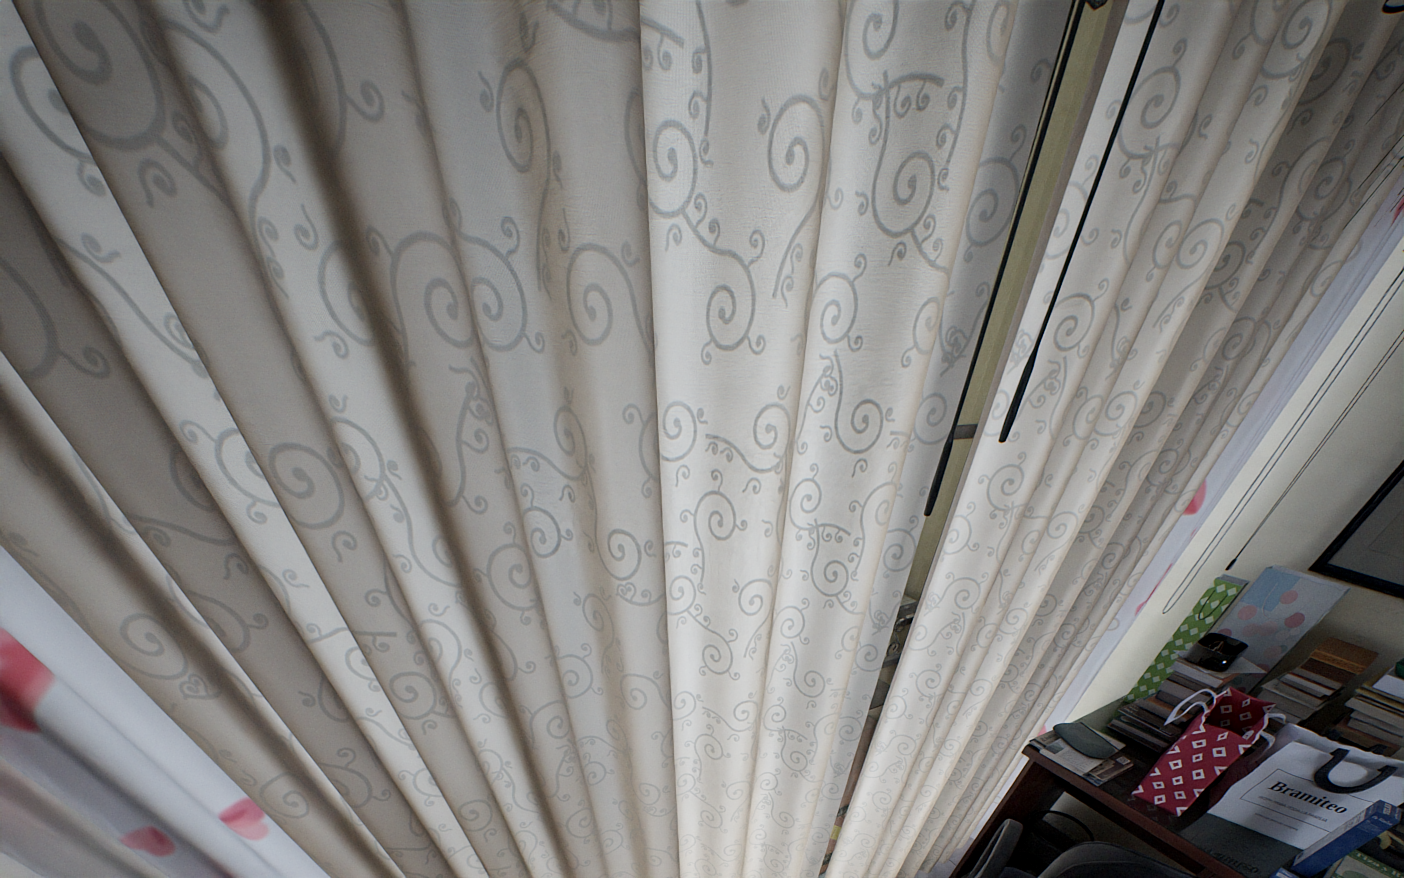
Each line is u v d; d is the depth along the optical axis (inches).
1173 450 39.06
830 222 19.84
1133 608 57.20
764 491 23.18
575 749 27.67
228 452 15.86
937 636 41.23
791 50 13.97
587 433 18.75
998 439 28.16
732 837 43.28
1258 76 22.73
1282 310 33.97
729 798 39.46
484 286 16.29
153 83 9.32
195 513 13.85
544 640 22.26
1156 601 64.45
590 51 11.98
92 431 11.83
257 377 12.70
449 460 16.26
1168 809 53.56
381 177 11.65
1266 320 34.66
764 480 22.82
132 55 8.97
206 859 22.71
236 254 11.36
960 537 35.85
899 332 21.59
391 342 14.32
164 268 10.94
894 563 33.77
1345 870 46.94
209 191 10.59
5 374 12.50
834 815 53.41
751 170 15.97
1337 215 30.35
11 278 9.85
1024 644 50.72
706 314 19.36
